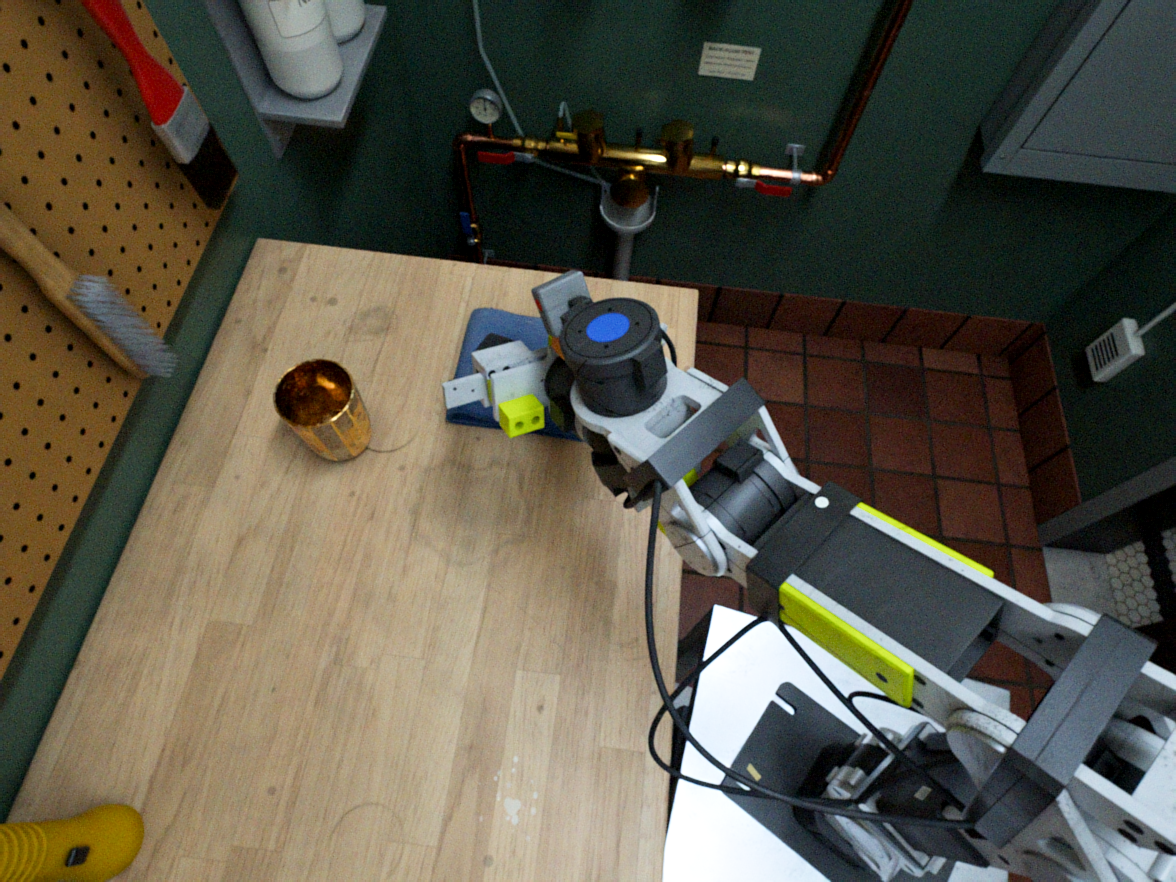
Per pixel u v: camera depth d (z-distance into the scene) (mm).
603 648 648
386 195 1277
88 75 536
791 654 721
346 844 571
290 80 785
